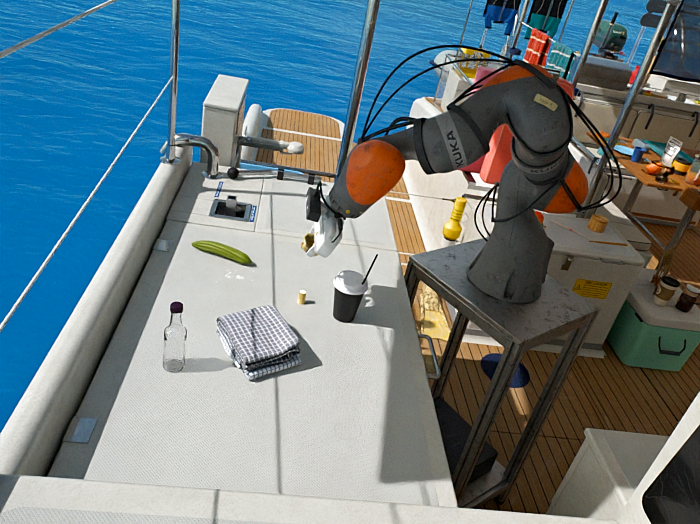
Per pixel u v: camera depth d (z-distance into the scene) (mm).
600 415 2899
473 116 1320
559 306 1838
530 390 2962
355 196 1386
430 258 1948
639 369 3295
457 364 3030
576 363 3232
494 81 1343
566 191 1582
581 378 3125
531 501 2372
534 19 6672
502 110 1338
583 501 1407
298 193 2205
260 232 1912
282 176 2270
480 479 2228
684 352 3248
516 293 1793
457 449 2200
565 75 3937
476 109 1324
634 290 3315
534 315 1765
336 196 1409
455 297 1807
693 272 4528
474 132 1317
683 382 3268
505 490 2280
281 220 1998
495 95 1328
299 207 2107
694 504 852
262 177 2271
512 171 1703
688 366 3413
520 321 1723
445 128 1320
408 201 6553
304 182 2300
